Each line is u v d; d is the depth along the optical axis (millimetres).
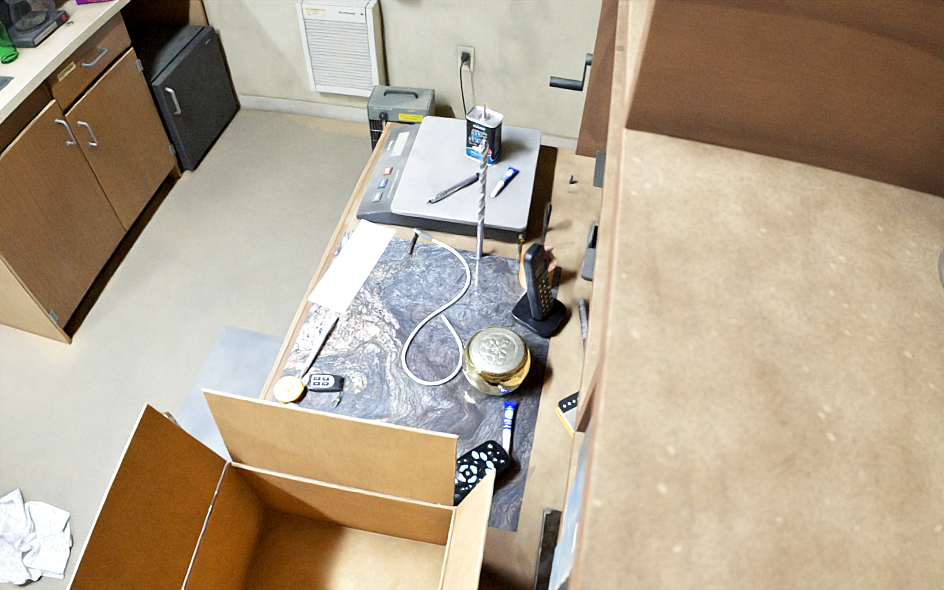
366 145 2801
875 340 222
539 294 1076
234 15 2560
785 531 178
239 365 2077
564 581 408
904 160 266
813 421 201
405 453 673
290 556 874
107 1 1948
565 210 1326
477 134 1270
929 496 182
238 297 2266
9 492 1758
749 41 245
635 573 172
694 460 194
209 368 2067
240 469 770
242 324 2192
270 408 660
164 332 2165
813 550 174
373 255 1240
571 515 469
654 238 253
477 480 938
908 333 224
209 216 2524
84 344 2123
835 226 260
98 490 1788
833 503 183
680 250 249
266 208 2552
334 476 738
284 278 2324
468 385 1065
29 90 1655
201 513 708
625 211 262
